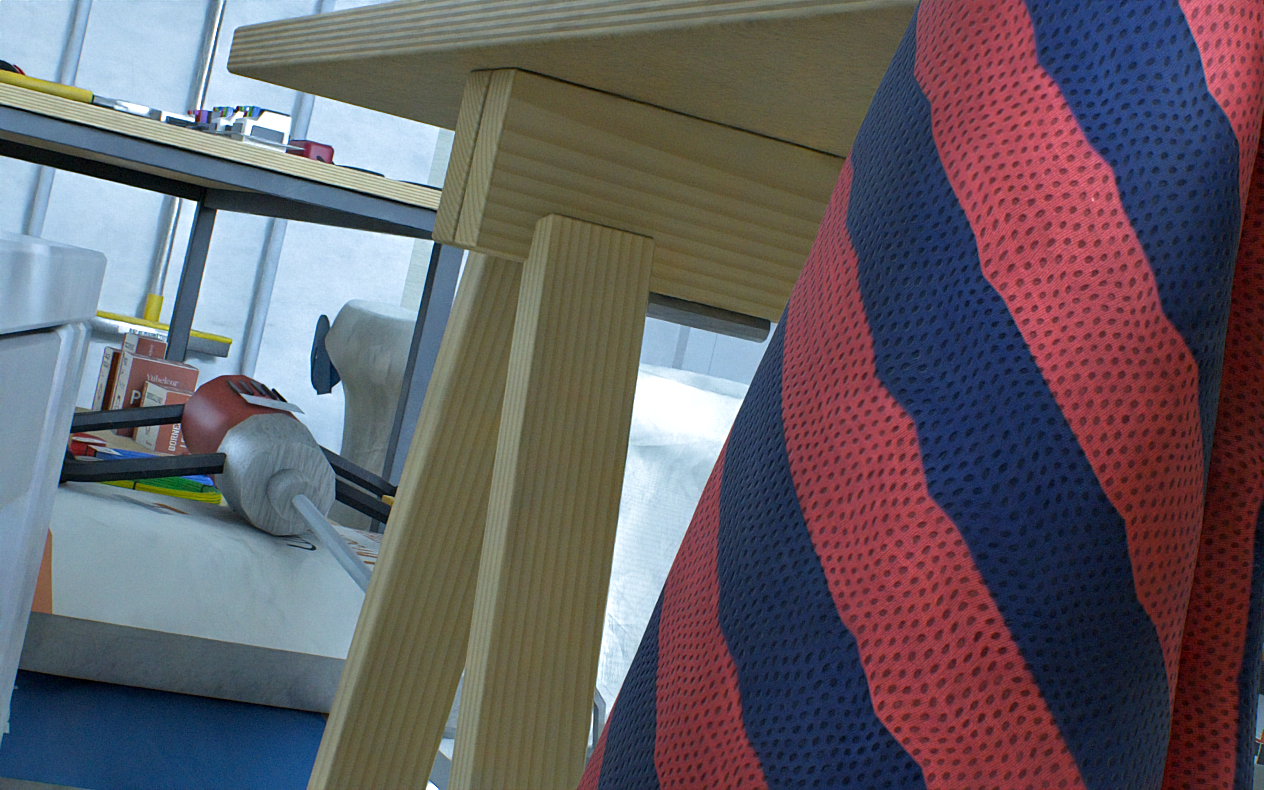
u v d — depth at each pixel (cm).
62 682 177.4
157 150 212.0
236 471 185.5
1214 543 37.2
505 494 75.9
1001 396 34.8
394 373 265.0
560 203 78.4
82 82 426.4
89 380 433.1
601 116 78.6
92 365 433.0
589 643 76.2
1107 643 34.4
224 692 179.3
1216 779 36.8
